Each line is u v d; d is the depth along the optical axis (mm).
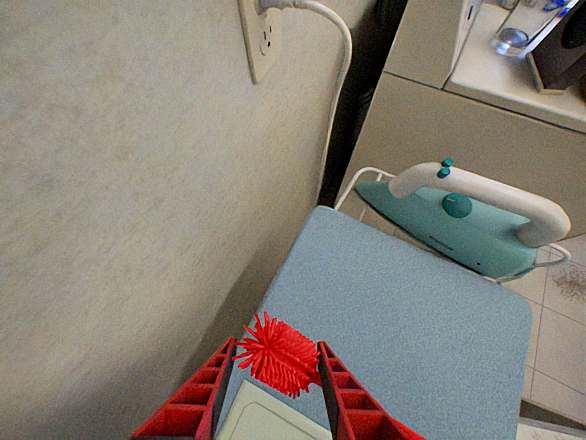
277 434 307
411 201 373
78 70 131
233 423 312
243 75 261
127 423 386
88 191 164
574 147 487
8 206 130
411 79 524
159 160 207
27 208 137
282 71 336
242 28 228
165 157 212
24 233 142
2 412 181
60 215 155
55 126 132
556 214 281
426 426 308
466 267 392
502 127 518
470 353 337
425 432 306
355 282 376
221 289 515
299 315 360
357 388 112
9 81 110
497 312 355
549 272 1222
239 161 337
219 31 205
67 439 265
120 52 145
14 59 109
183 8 168
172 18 164
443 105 538
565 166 526
